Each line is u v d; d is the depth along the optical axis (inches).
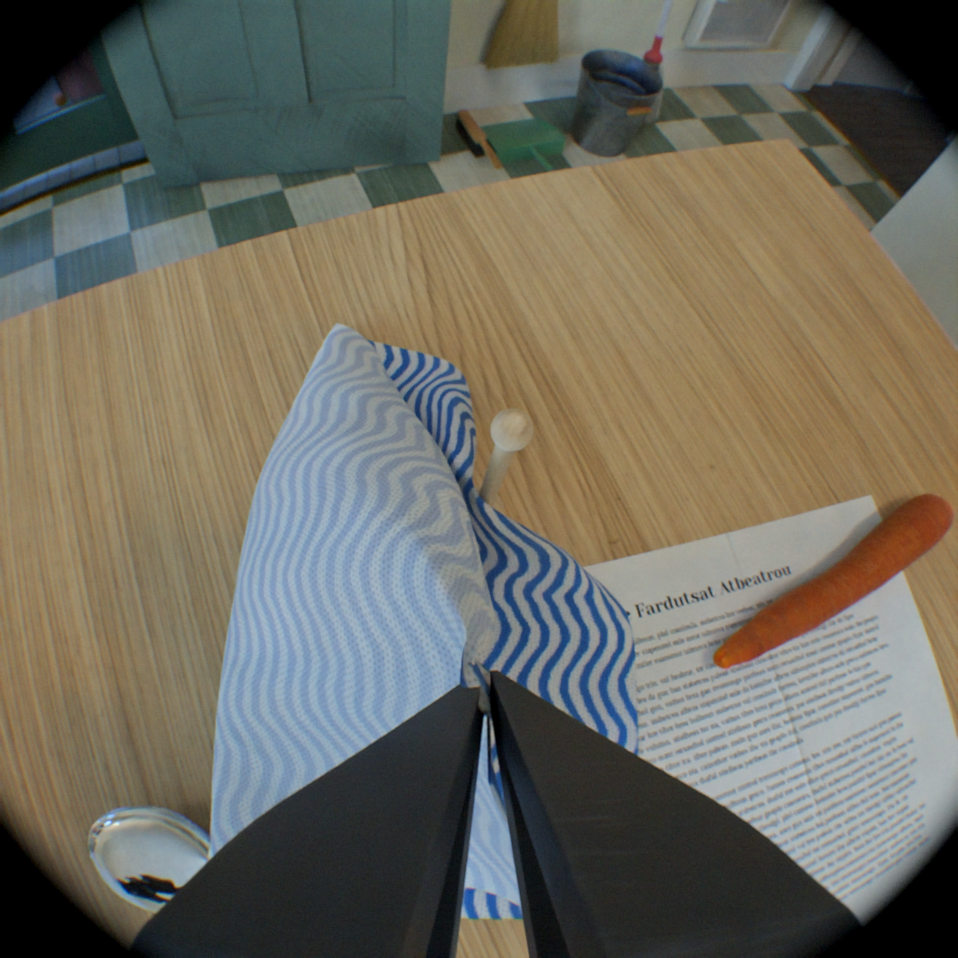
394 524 5.33
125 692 7.85
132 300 10.41
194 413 9.69
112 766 7.43
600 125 61.82
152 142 49.78
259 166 56.36
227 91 47.32
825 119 79.84
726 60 73.52
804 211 14.18
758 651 8.76
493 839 5.21
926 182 46.20
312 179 58.82
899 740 9.04
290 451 7.76
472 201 12.49
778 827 8.28
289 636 6.34
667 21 64.18
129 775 7.42
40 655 7.83
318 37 44.61
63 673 7.80
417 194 59.74
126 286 10.51
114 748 7.53
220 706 7.26
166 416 9.60
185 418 9.63
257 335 10.45
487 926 7.31
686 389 11.27
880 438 11.54
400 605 4.83
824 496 10.76
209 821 7.37
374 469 6.49
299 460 7.44
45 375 9.57
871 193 73.40
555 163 64.71
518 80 65.20
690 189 13.75
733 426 11.08
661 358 11.48
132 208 54.55
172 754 7.64
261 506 7.61
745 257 13.05
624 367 11.26
